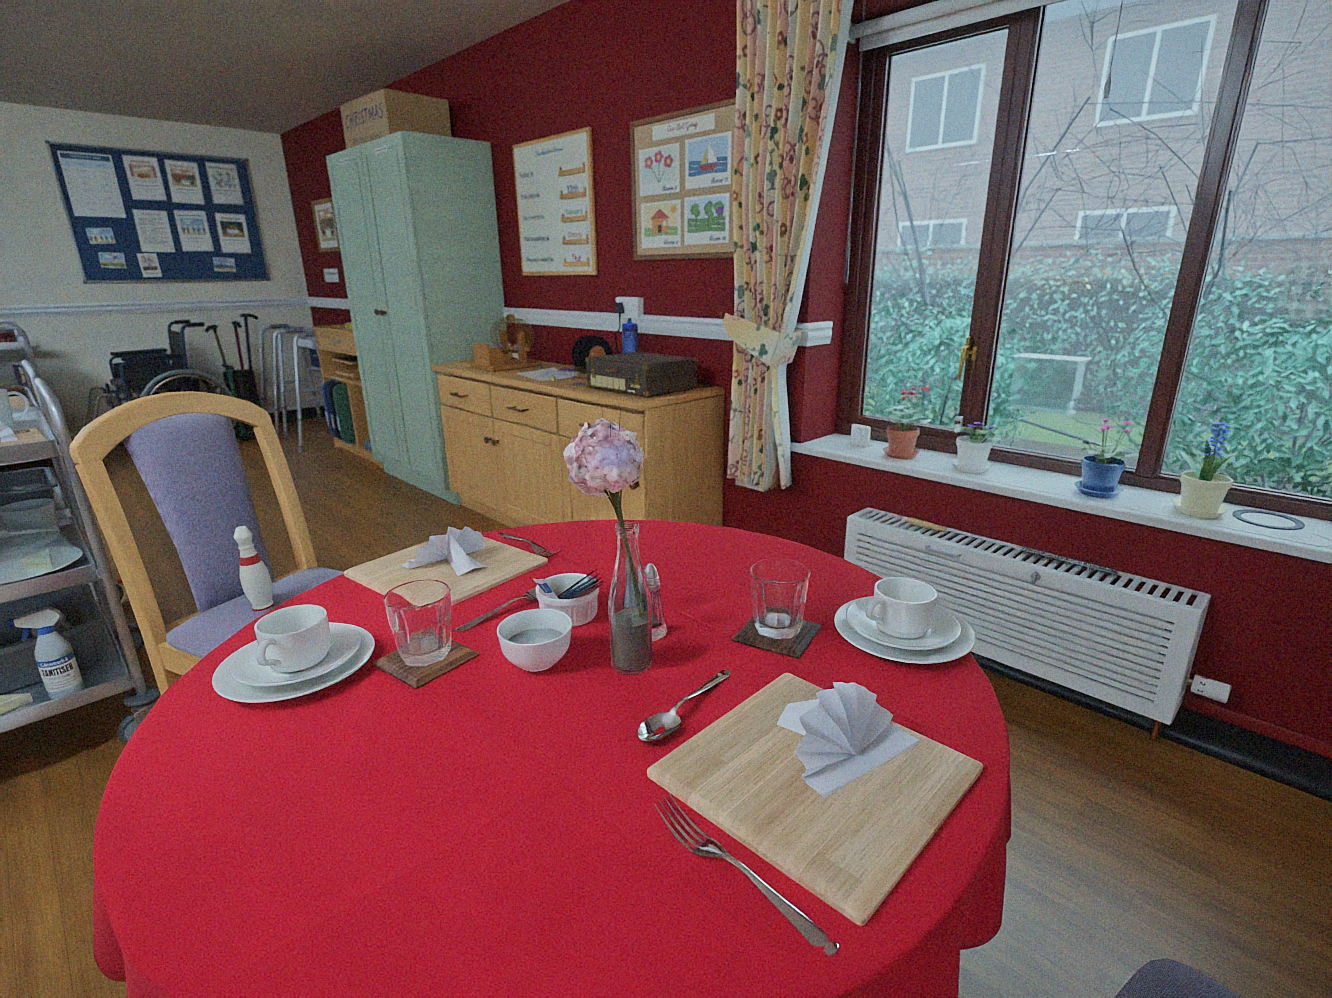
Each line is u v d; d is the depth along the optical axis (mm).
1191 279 1834
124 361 5228
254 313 5761
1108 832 1582
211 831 637
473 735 766
